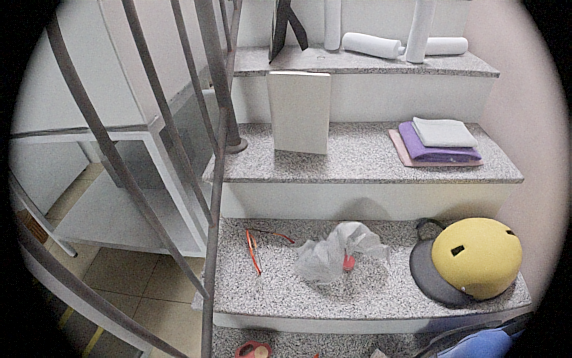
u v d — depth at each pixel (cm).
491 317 56.1
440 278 54.0
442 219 69.7
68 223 115.3
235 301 56.1
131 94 54.4
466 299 50.4
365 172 61.0
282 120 63.6
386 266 60.6
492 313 54.0
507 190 60.7
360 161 64.3
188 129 179.3
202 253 102.6
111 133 64.3
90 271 118.7
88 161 186.3
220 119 61.9
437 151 58.4
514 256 47.3
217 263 63.8
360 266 61.2
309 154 67.8
